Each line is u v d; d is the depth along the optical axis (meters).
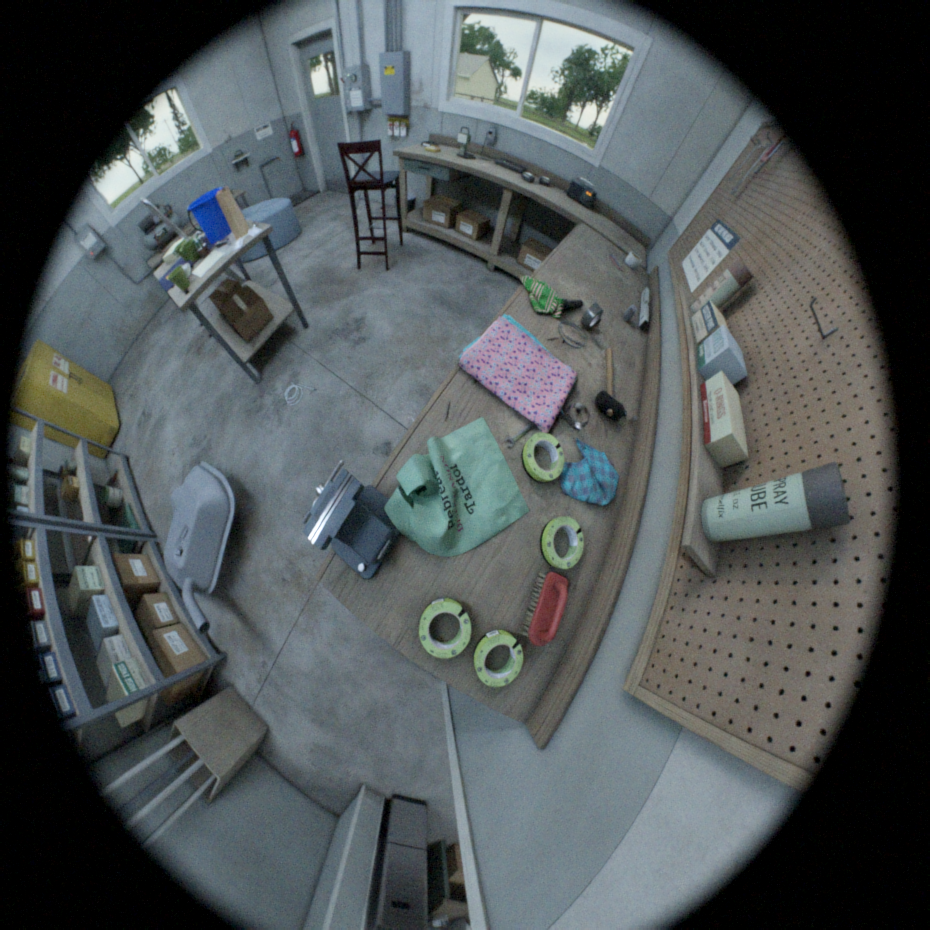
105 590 0.483
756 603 0.147
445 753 1.045
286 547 1.254
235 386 1.464
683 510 0.355
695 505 0.252
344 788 0.881
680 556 0.320
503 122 1.083
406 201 1.804
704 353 0.335
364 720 1.051
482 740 0.537
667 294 0.798
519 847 0.204
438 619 0.490
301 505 1.330
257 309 1.245
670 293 0.768
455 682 0.455
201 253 0.722
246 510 1.264
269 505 1.298
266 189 1.982
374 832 0.636
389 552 0.514
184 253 0.660
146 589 0.787
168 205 0.915
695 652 0.203
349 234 2.083
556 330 0.750
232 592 1.115
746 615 0.154
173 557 0.798
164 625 0.750
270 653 1.067
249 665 1.014
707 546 0.238
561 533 0.569
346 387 1.559
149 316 1.501
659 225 1.088
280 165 1.872
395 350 1.677
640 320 0.876
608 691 0.326
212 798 0.392
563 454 0.582
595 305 0.689
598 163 1.016
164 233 1.057
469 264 2.068
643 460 0.584
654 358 0.729
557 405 0.609
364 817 0.695
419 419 0.600
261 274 1.823
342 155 0.972
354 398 1.544
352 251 1.985
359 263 1.856
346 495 0.411
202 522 0.905
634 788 0.160
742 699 0.107
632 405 0.717
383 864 0.472
